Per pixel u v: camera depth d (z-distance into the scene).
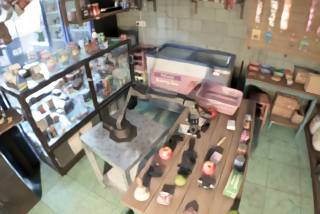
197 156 1.078
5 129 1.120
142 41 2.977
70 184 1.727
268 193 1.556
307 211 1.318
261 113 2.463
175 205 0.825
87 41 2.100
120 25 2.997
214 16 2.237
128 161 1.119
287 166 1.791
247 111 1.423
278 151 1.987
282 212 1.367
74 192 1.652
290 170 1.740
